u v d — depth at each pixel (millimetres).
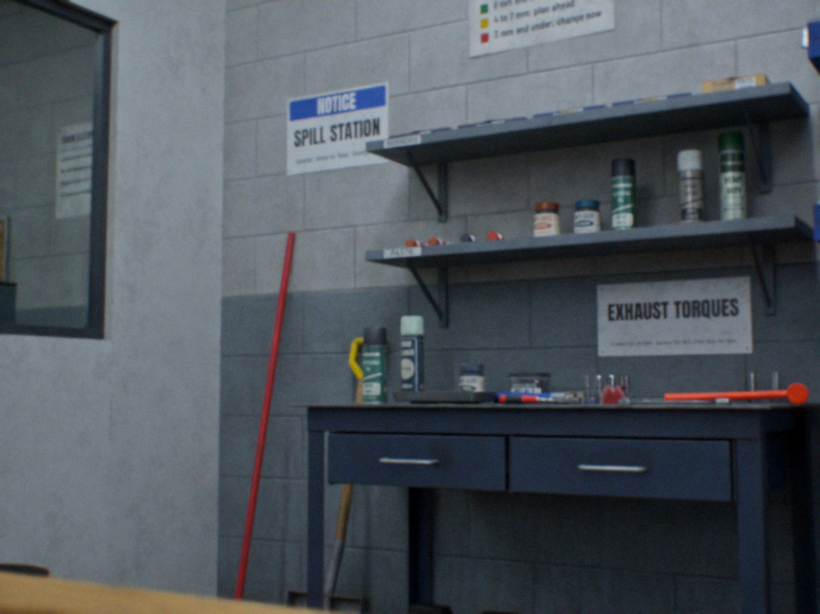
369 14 3458
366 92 3438
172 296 3472
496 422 2478
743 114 2698
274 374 3399
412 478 2565
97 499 3156
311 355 3469
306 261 3509
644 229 2660
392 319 3324
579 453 2357
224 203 3706
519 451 2430
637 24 2992
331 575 3089
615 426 2332
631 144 2974
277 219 3583
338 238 3451
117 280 3267
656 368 2888
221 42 3747
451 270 3231
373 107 3419
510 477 2456
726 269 2814
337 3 3527
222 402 3641
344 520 3153
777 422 2443
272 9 3665
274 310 3560
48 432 3011
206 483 3571
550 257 3010
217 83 3718
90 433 3145
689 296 2856
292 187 3562
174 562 3422
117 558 3213
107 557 3179
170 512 3417
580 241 2743
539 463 2403
